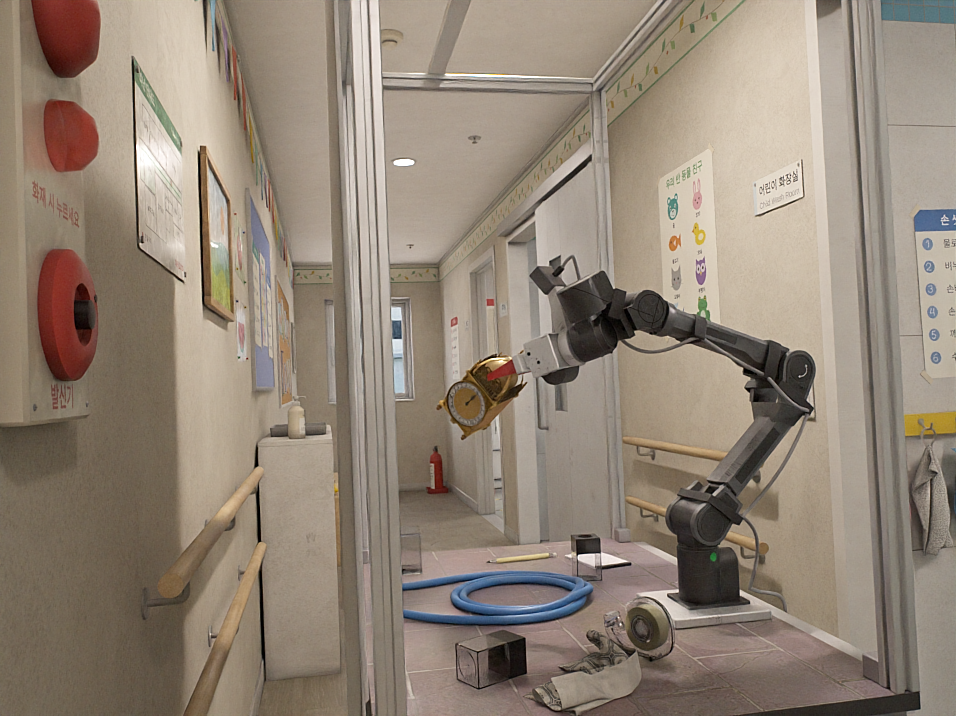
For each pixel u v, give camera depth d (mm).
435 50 1614
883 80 902
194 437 1698
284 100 3515
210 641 1791
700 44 2612
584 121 3760
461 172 4845
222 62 2484
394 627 783
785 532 2227
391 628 789
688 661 1006
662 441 3019
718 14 2489
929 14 2291
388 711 786
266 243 4072
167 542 1376
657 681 945
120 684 1041
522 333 5350
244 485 2072
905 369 2235
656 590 1342
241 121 3057
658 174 2969
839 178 1992
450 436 8153
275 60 3085
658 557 1583
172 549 1417
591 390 3649
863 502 1972
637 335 3222
